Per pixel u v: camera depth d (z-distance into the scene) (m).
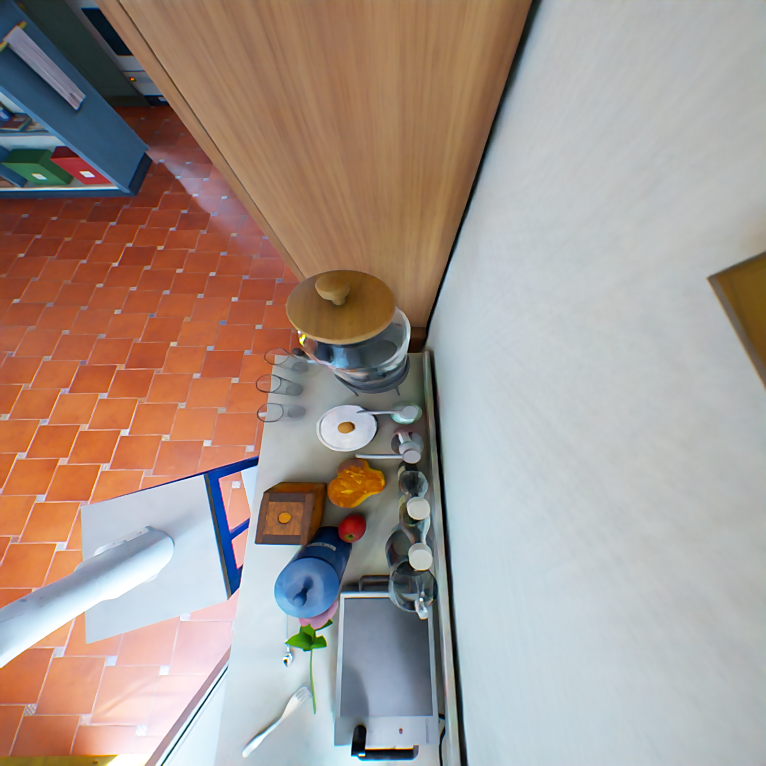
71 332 1.636
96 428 1.430
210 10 0.141
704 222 0.074
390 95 0.180
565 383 0.137
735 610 0.070
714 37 0.071
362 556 0.508
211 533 0.590
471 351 0.306
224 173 0.236
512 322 0.197
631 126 0.096
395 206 0.276
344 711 0.408
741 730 0.069
